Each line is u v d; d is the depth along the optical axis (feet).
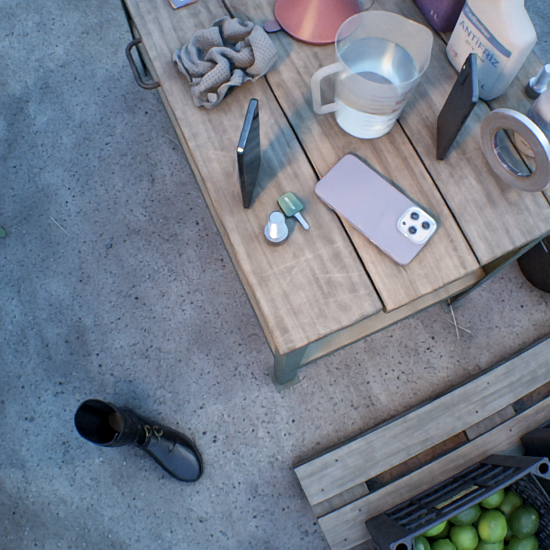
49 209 5.271
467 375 4.837
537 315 4.996
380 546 3.637
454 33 2.528
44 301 5.002
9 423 4.667
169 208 5.278
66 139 5.495
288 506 4.505
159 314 4.982
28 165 5.409
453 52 2.608
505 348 4.907
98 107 5.600
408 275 2.379
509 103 2.643
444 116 2.449
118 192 5.321
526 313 5.002
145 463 4.599
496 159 2.462
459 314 4.998
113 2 6.036
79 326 4.939
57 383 4.783
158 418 4.715
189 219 5.248
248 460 4.615
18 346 4.873
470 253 2.410
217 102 2.567
